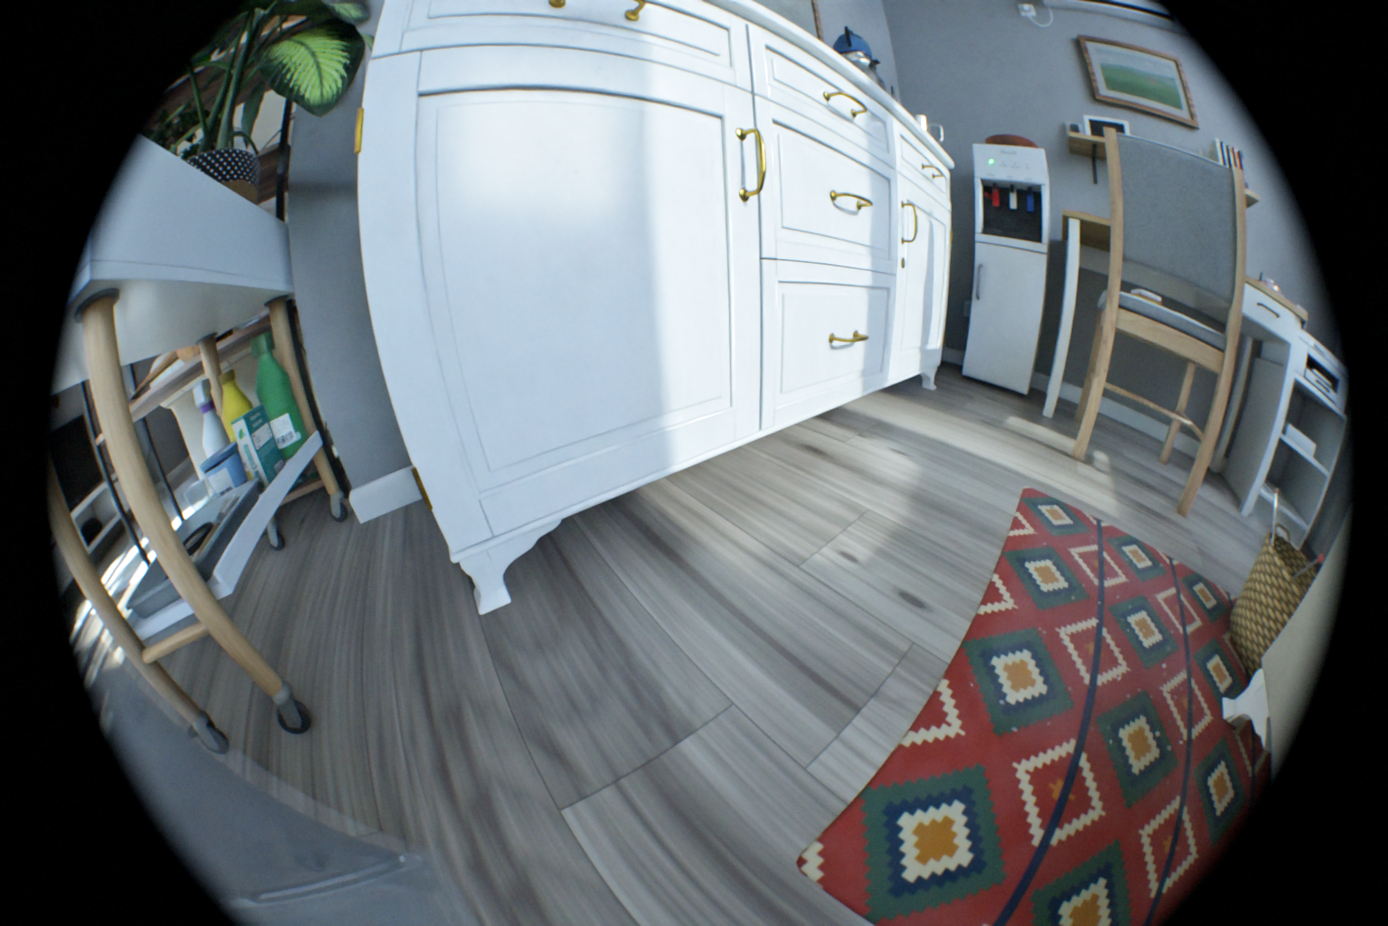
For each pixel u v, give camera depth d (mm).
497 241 275
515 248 289
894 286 742
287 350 382
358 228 386
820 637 367
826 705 294
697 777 242
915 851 147
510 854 160
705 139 349
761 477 676
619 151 301
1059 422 895
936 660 314
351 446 526
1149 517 413
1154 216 249
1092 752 146
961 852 131
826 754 249
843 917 114
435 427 302
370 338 490
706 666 346
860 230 597
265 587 359
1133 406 857
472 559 380
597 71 234
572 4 166
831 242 565
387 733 230
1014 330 1042
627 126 290
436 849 142
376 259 207
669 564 486
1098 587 321
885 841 163
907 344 890
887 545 488
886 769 222
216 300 158
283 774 122
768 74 347
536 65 197
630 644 373
